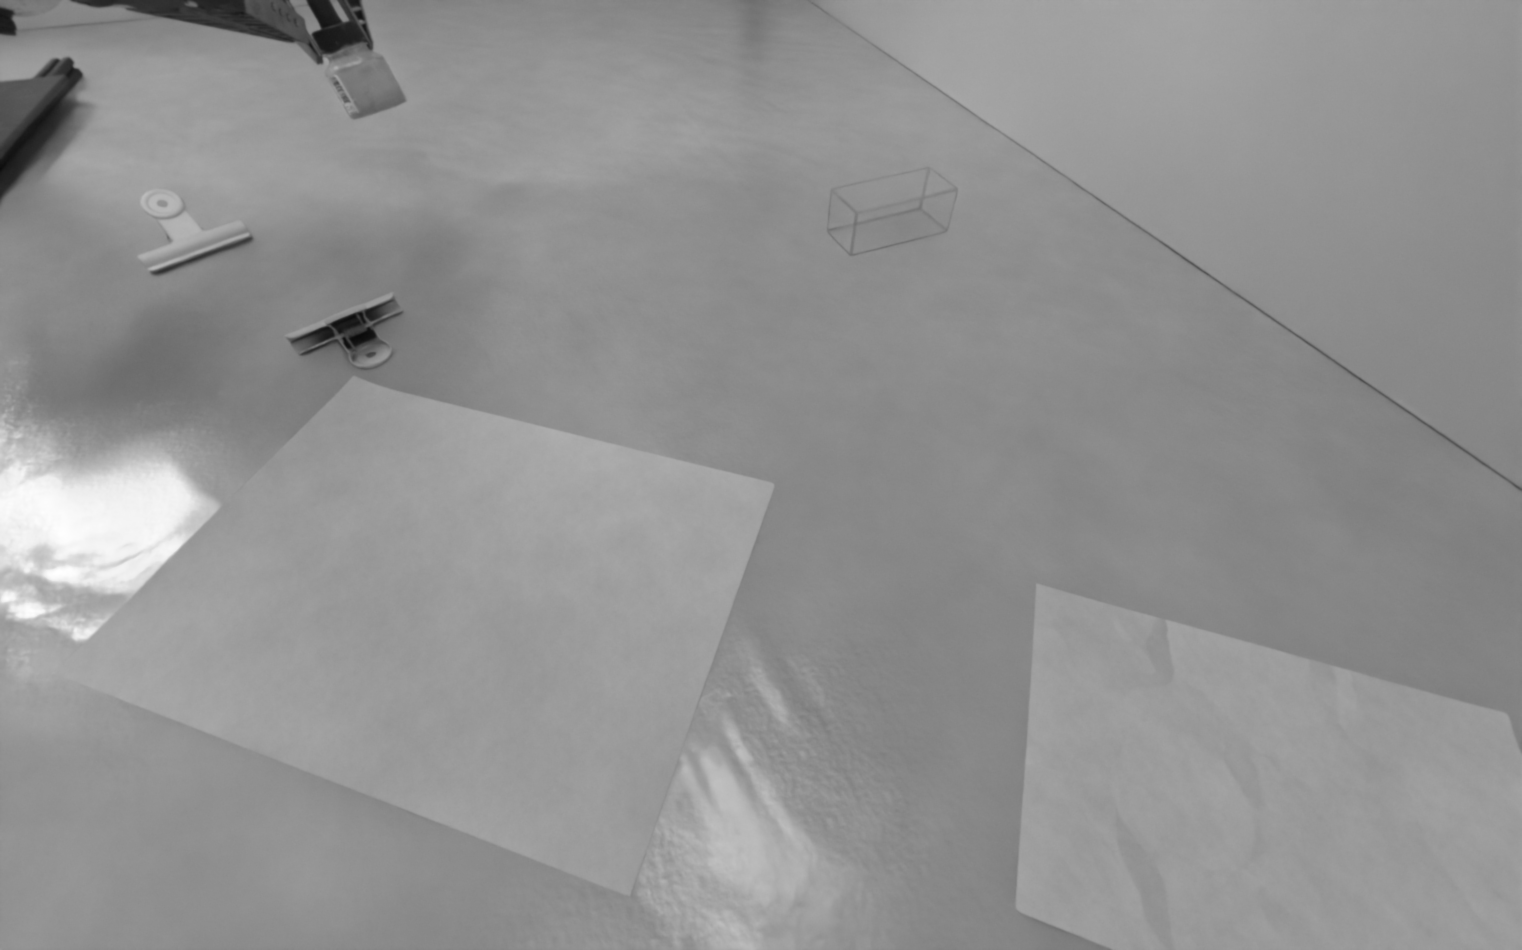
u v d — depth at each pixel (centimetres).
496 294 48.3
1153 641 30.4
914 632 30.7
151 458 37.4
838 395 41.4
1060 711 28.2
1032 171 62.2
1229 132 46.4
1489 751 27.3
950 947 22.8
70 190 58.2
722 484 36.4
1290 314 45.8
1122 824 25.3
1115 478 37.0
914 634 30.6
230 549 33.3
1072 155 60.0
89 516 34.7
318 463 37.2
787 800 25.9
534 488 36.1
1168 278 50.4
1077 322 46.6
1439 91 35.4
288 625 30.6
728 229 54.7
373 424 39.3
